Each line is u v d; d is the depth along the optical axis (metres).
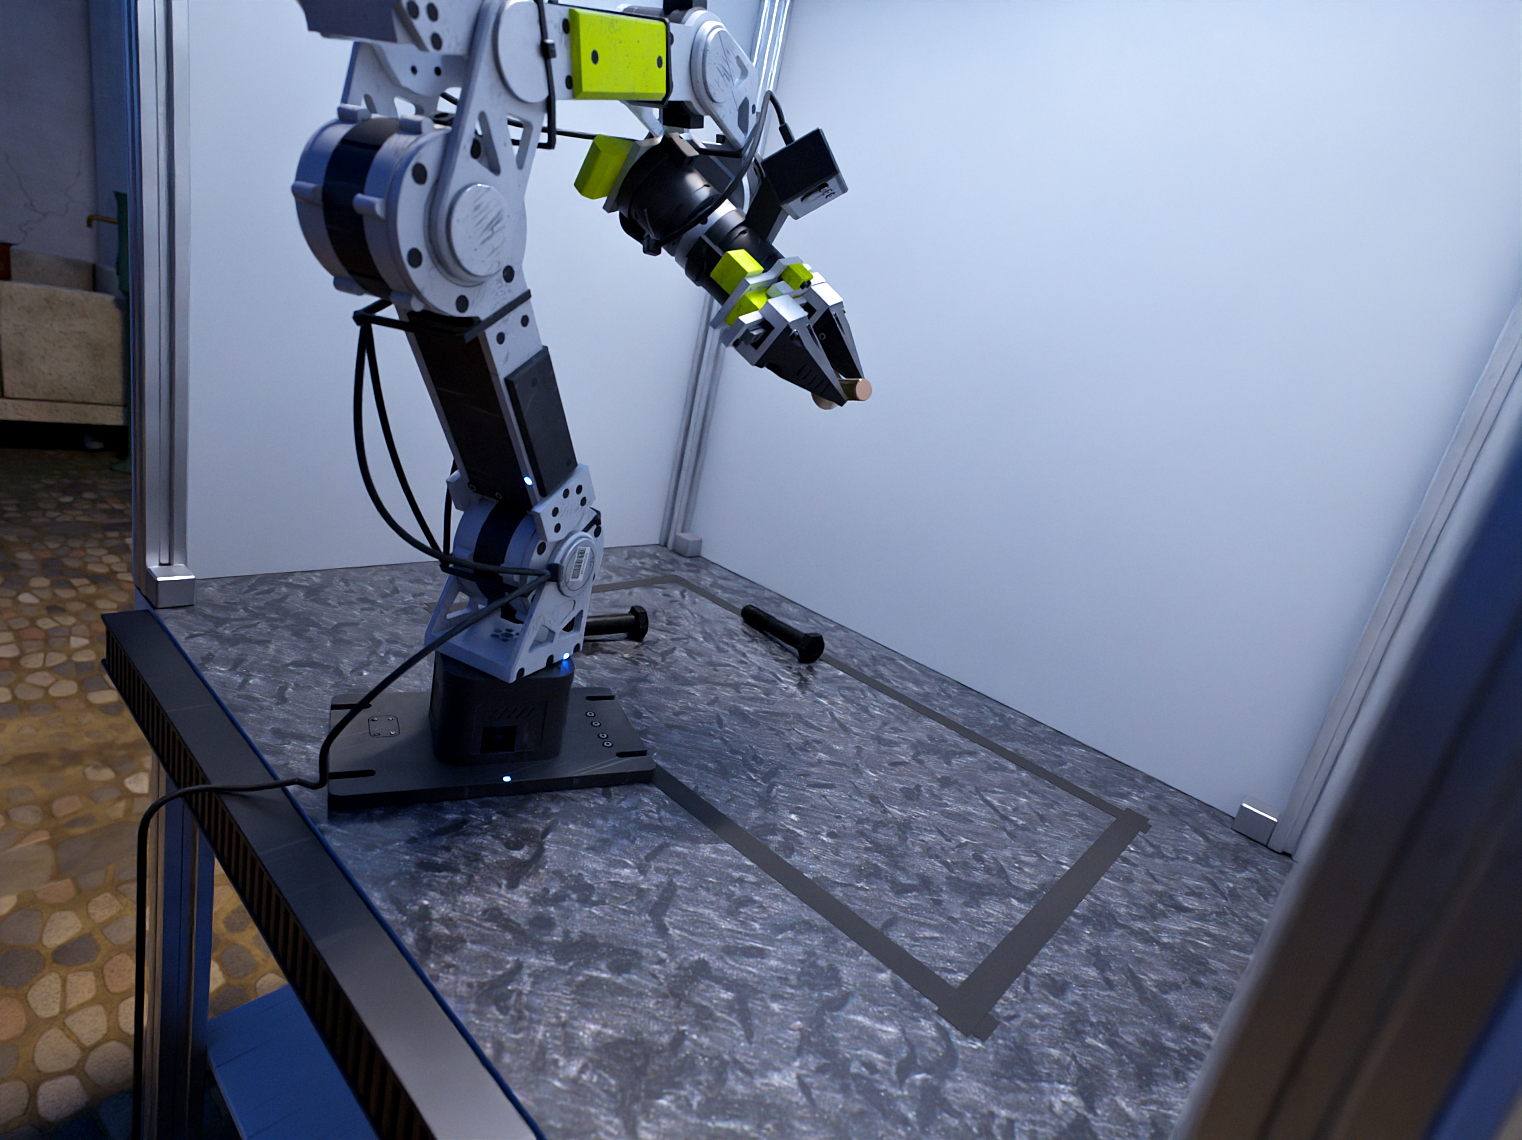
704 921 0.448
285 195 0.664
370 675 0.621
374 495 0.415
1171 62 0.710
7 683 1.698
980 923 0.501
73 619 1.995
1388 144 0.620
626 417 1.026
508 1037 0.352
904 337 0.904
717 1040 0.375
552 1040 0.356
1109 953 0.501
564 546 0.512
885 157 0.901
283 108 0.644
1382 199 0.624
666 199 0.542
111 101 3.937
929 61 0.857
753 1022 0.390
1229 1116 0.154
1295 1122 0.153
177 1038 0.804
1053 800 0.679
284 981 1.172
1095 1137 0.372
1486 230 0.589
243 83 0.620
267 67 0.628
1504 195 0.582
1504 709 0.129
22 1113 0.948
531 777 0.524
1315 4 0.642
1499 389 0.573
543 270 0.866
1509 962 0.126
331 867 0.427
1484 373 0.573
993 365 0.839
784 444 1.027
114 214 4.087
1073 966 0.482
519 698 0.521
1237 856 0.658
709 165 0.583
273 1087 0.804
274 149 0.648
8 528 2.409
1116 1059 0.420
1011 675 0.853
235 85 0.617
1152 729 0.765
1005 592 0.850
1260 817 0.686
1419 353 0.617
